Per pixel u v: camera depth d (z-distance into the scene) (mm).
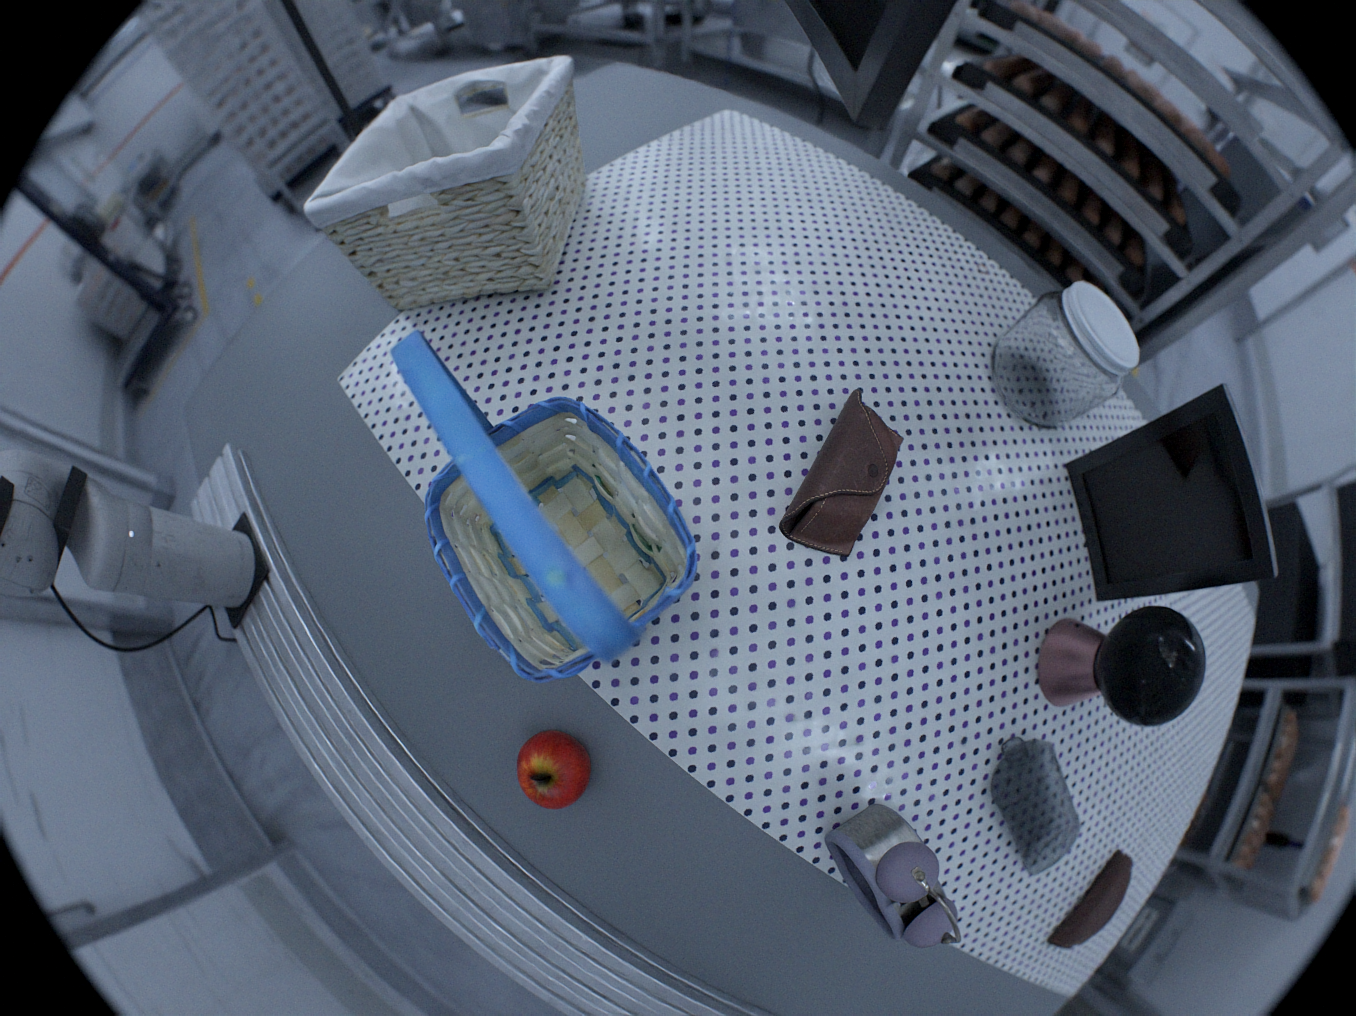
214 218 1706
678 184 506
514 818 333
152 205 1240
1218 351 1525
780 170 521
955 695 364
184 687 947
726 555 392
